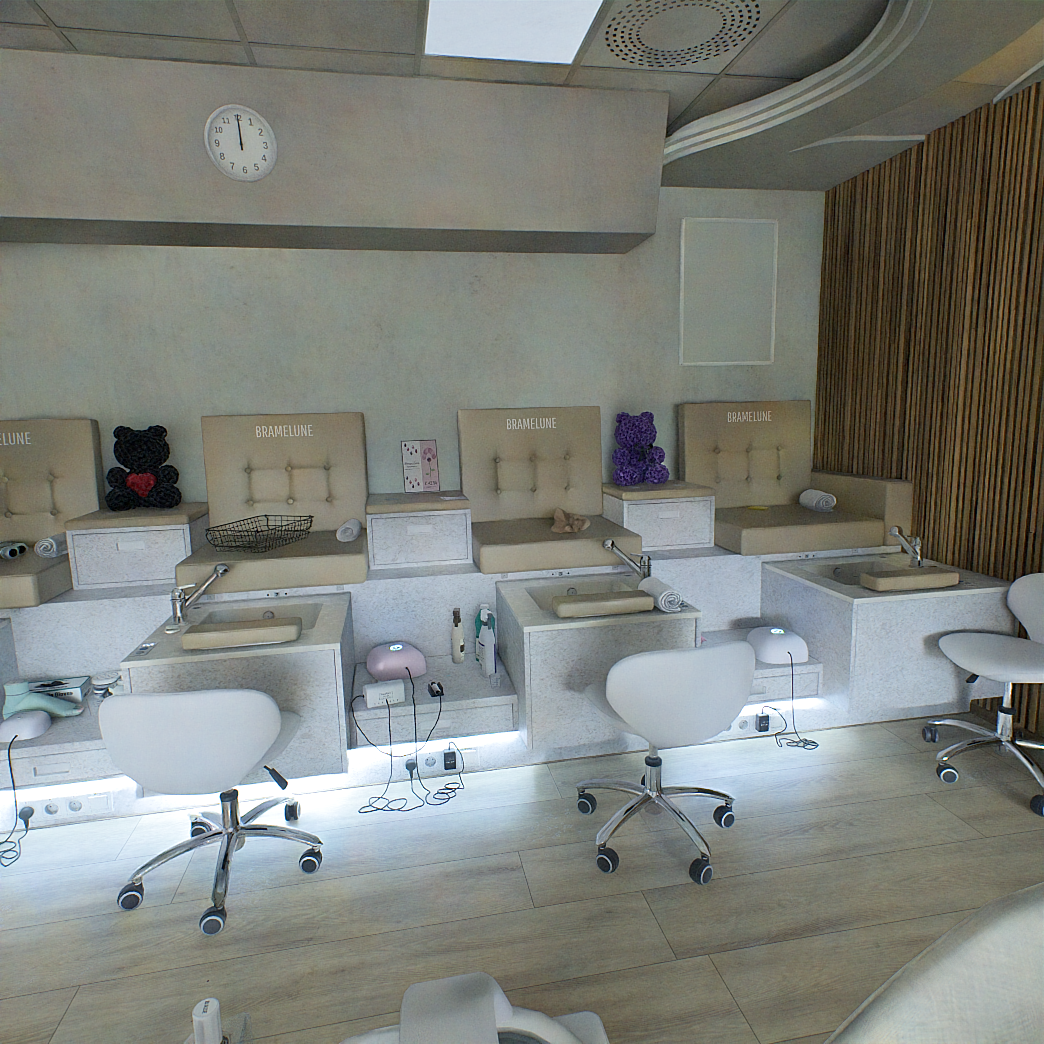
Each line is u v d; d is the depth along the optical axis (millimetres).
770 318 3809
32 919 1906
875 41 2302
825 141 3075
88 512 3124
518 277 3459
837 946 1728
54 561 2792
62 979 1699
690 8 2308
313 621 2721
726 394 3834
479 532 3183
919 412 3184
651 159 3002
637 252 3623
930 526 3151
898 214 3241
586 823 2255
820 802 2342
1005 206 2699
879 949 1717
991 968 662
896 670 2656
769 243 3744
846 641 2626
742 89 2911
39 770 2287
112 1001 1630
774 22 2404
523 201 2974
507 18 2335
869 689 2645
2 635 2578
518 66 2660
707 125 2956
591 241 3250
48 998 1646
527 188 2956
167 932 1838
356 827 2269
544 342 3531
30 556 2902
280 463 3262
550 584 2896
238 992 1640
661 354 3729
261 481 3250
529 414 3462
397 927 1826
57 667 2696
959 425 2962
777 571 3070
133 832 2284
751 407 3682
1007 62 2445
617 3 2266
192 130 2653
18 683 2437
